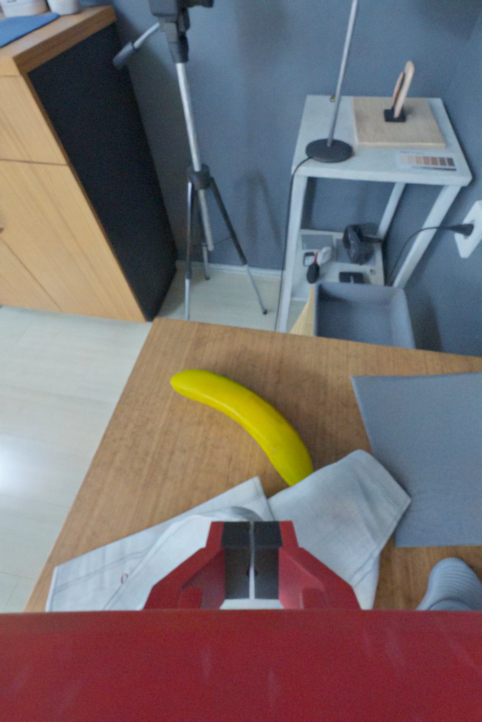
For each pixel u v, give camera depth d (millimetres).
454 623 58
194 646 52
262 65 880
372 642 53
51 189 808
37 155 736
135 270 1123
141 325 1377
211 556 87
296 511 213
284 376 304
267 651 52
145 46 891
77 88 744
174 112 1013
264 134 1021
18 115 669
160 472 255
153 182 1162
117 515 238
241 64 886
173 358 318
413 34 785
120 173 951
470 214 625
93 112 805
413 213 979
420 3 742
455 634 55
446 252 724
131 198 1030
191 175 880
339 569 202
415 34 785
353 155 681
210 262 1544
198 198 1017
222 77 917
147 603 70
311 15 787
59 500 980
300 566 83
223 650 52
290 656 51
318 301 783
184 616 59
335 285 743
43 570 219
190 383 271
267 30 821
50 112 678
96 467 258
